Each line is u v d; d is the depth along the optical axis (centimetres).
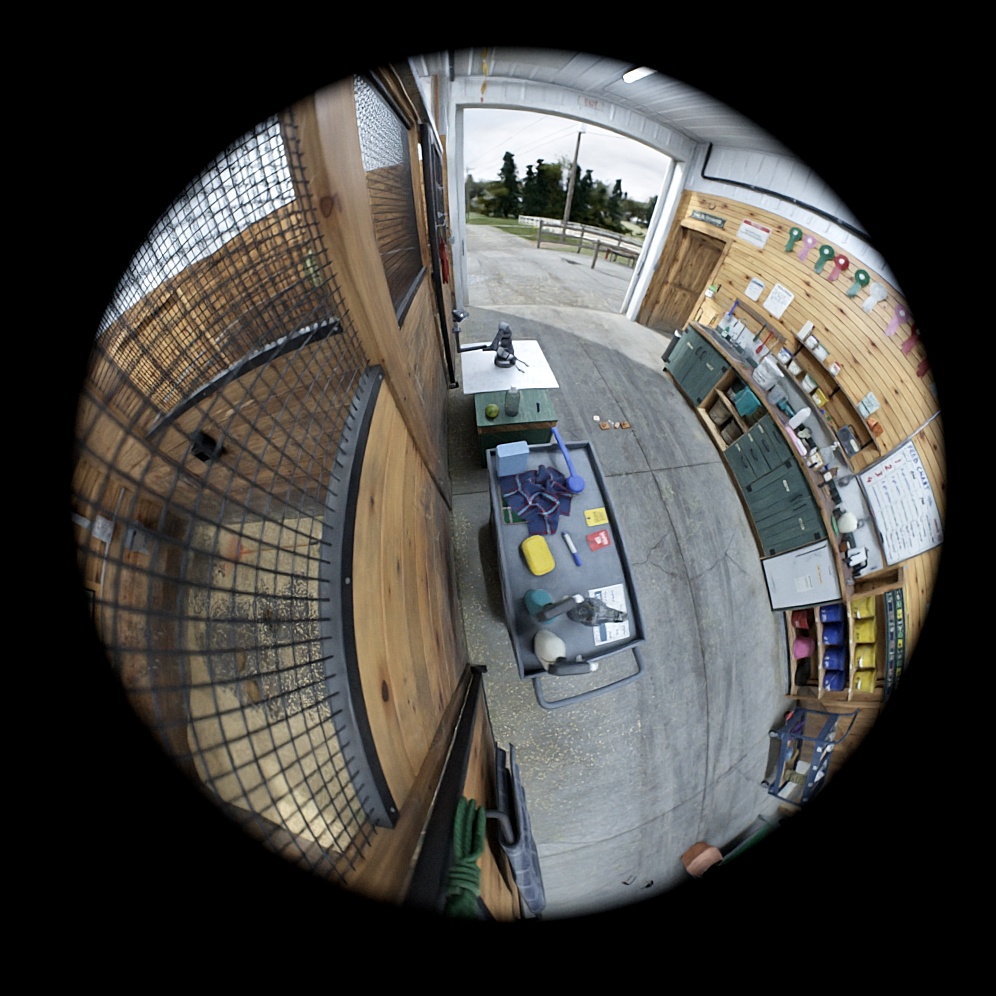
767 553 141.3
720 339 188.8
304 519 153.1
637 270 269.8
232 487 95.4
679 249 195.9
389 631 42.9
